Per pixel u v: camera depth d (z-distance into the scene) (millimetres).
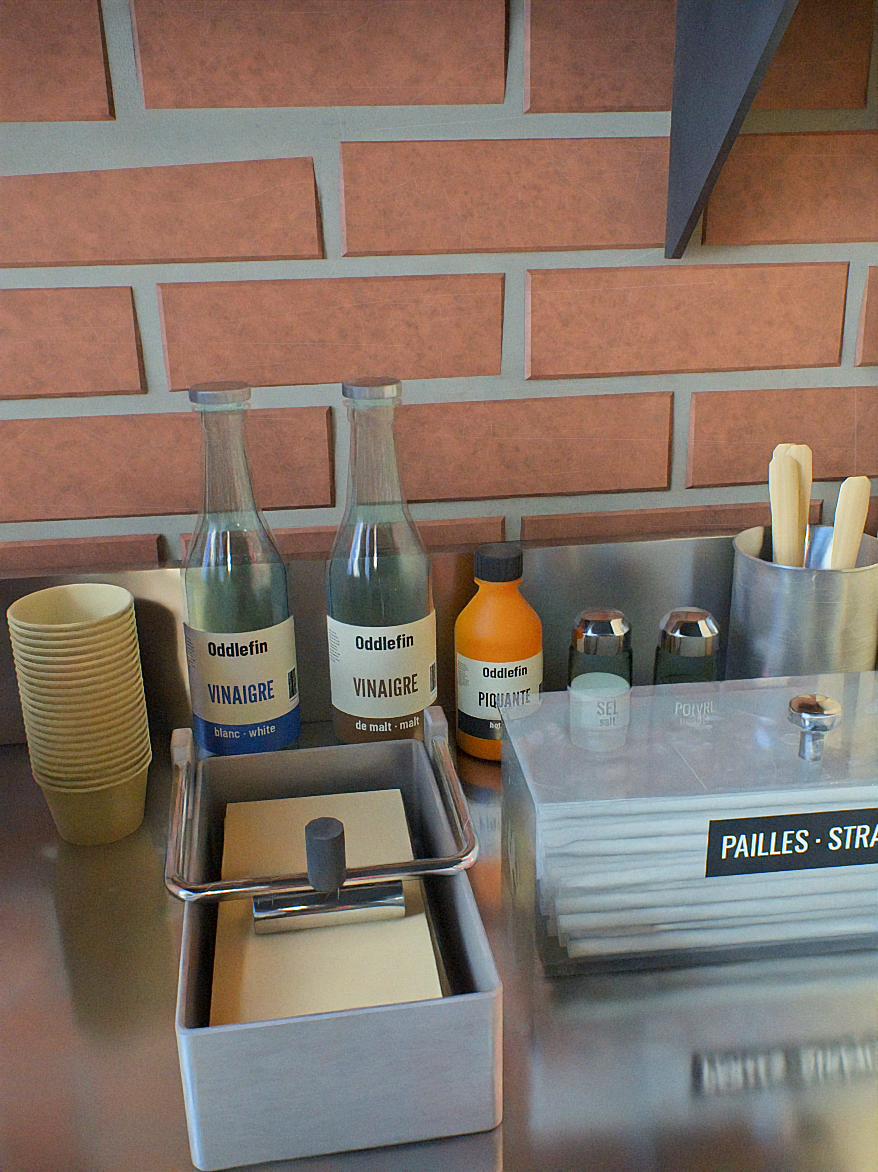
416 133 626
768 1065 430
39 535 676
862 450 721
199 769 533
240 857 496
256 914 436
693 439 705
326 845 428
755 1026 450
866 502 603
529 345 671
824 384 706
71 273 628
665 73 629
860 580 618
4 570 670
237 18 593
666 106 635
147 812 615
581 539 705
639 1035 447
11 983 484
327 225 637
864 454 722
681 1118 407
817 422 712
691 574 712
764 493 726
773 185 659
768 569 628
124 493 672
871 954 490
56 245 620
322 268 644
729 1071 428
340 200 632
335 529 695
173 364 650
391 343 662
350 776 558
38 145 604
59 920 525
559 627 713
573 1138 399
